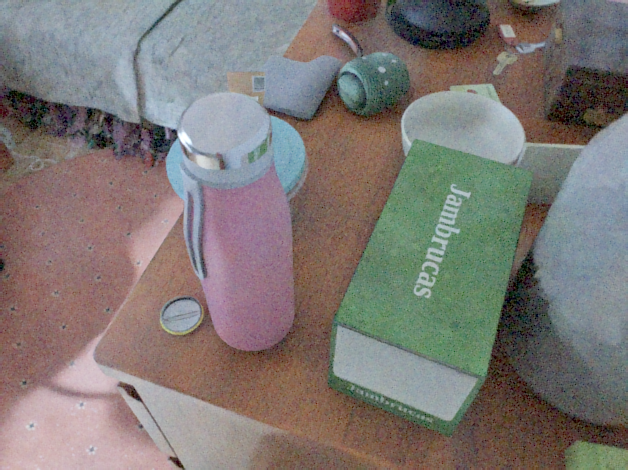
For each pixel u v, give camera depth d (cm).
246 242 33.8
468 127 60.1
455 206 41.2
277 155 50.3
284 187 47.6
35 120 244.4
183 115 30.3
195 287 49.3
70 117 233.1
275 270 37.2
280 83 66.6
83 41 205.8
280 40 202.0
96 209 217.2
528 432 41.3
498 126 58.0
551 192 54.3
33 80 225.5
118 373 45.1
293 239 52.7
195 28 207.0
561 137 61.8
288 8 216.1
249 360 44.9
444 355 33.6
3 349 179.5
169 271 50.4
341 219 54.3
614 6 64.9
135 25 203.4
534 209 55.1
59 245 206.1
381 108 61.9
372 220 54.2
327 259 51.3
